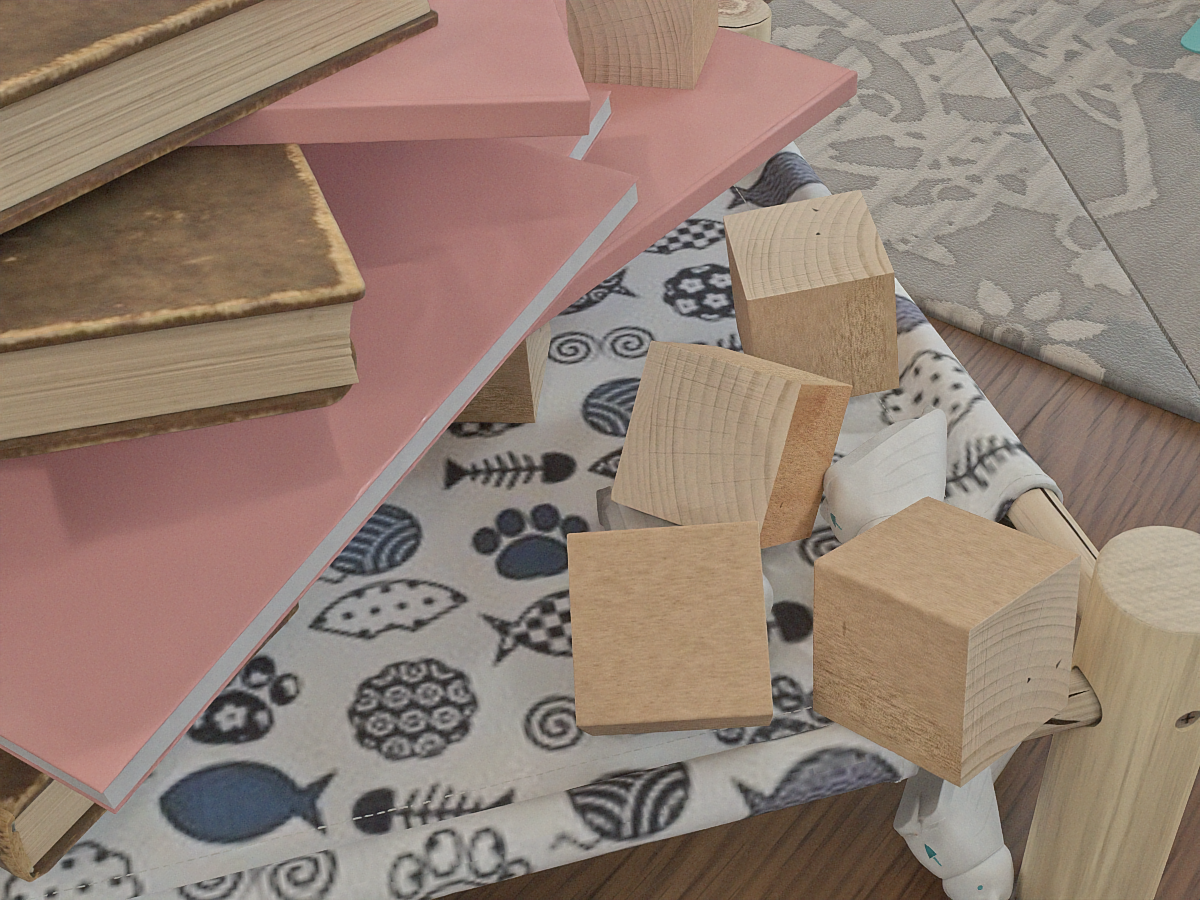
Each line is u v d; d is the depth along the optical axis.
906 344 0.563
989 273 0.802
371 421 0.408
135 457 0.409
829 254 0.527
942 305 0.783
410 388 0.415
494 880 0.417
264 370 0.345
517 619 0.486
